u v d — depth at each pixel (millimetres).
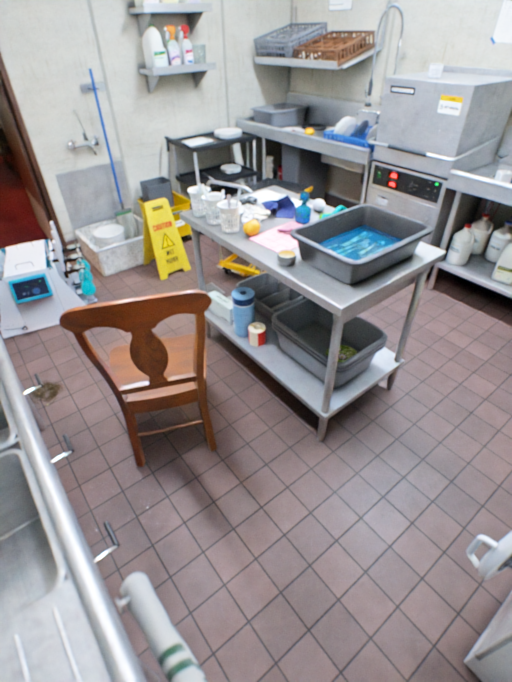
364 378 2034
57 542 797
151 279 3329
